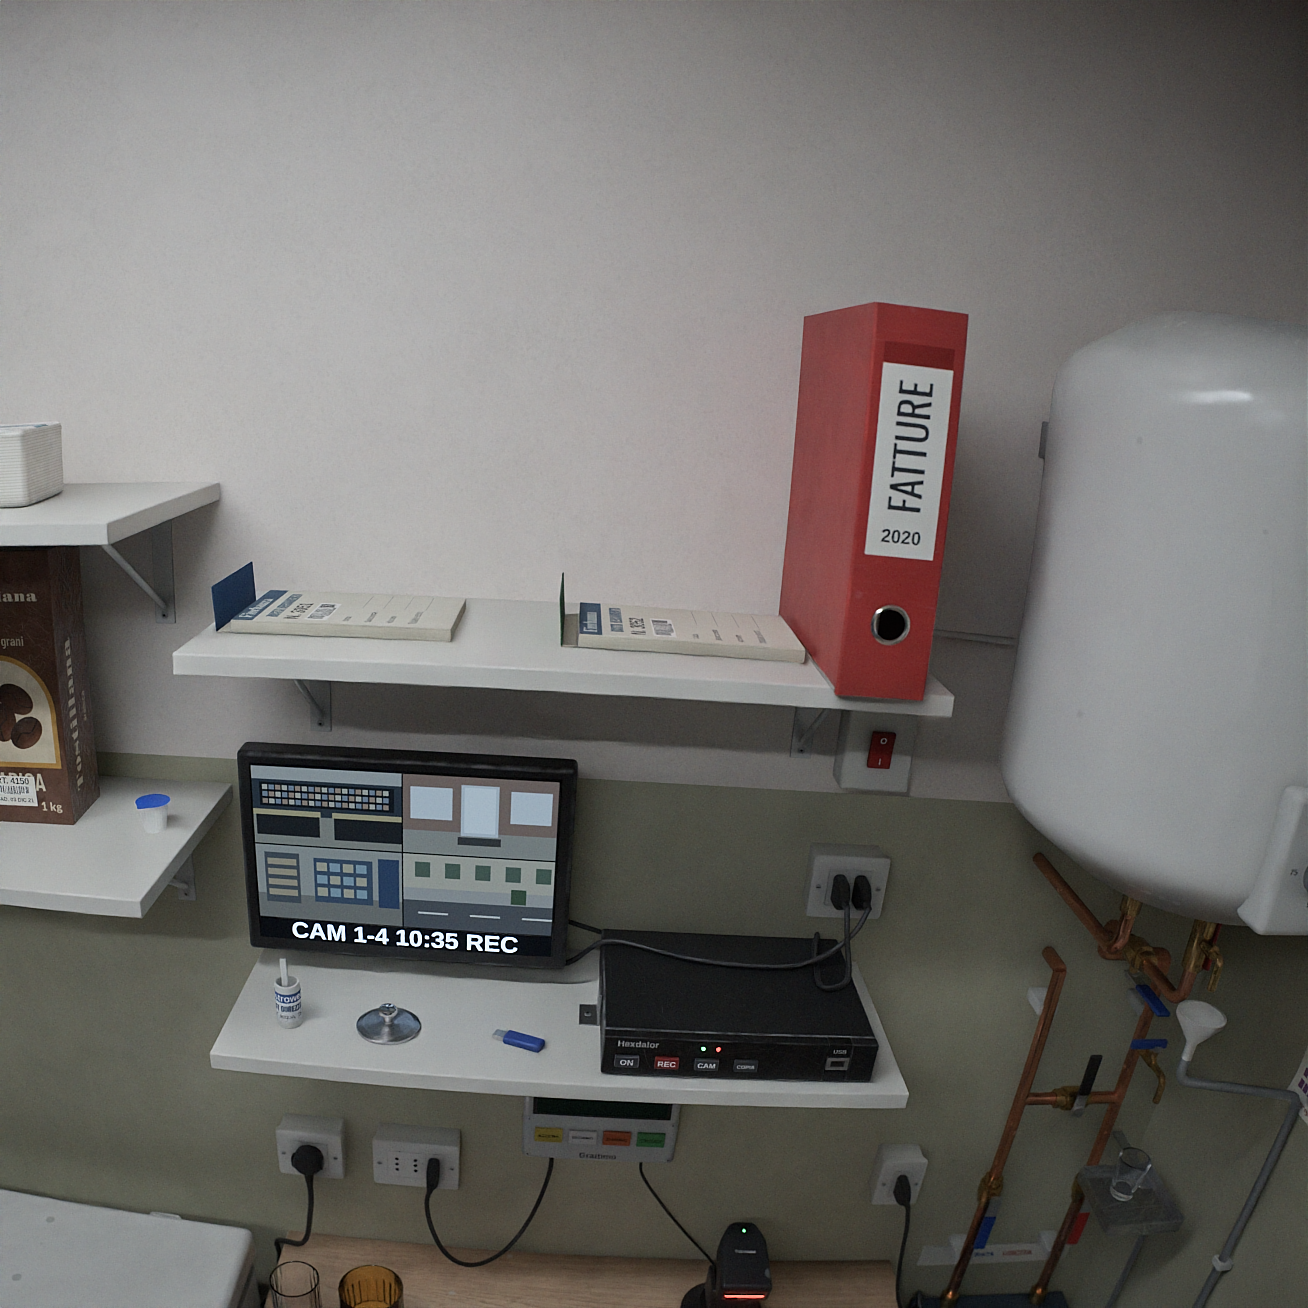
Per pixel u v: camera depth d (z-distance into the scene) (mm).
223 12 936
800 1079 1063
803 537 1021
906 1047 1341
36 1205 1388
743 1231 1297
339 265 1036
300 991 1121
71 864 1037
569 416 1084
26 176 1005
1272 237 946
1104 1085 1353
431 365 1071
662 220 1003
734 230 1002
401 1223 1497
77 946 1354
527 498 1118
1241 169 922
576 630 1026
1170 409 716
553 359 1063
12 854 1050
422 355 1068
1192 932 1006
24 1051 1428
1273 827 740
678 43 933
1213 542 713
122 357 1079
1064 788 872
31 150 994
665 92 953
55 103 974
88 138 989
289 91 968
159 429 1107
